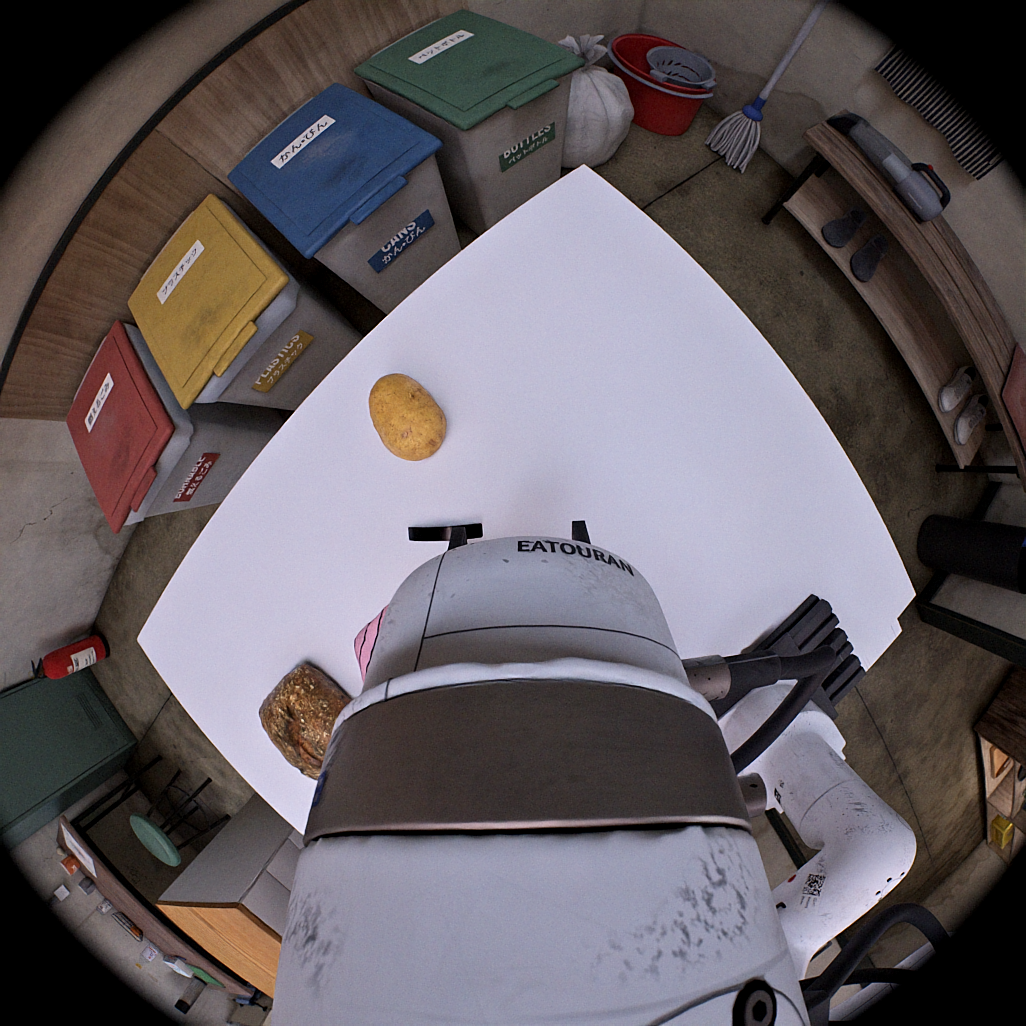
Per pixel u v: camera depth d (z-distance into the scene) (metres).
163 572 1.322
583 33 0.771
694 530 0.461
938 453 1.043
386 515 0.488
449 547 0.126
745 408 0.443
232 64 0.368
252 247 0.594
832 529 0.445
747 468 0.449
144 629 0.546
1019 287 0.474
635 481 0.462
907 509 1.077
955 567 0.891
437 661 0.072
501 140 0.654
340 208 0.576
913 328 0.883
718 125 0.909
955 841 1.156
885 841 0.172
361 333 1.175
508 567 0.091
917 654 1.114
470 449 0.473
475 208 0.920
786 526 0.451
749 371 0.438
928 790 1.151
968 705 1.100
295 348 0.807
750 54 0.648
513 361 0.460
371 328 1.171
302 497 0.495
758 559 0.457
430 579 0.096
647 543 0.467
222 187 0.631
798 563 0.453
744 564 0.459
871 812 0.203
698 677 0.085
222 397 0.731
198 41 0.269
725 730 0.423
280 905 0.623
